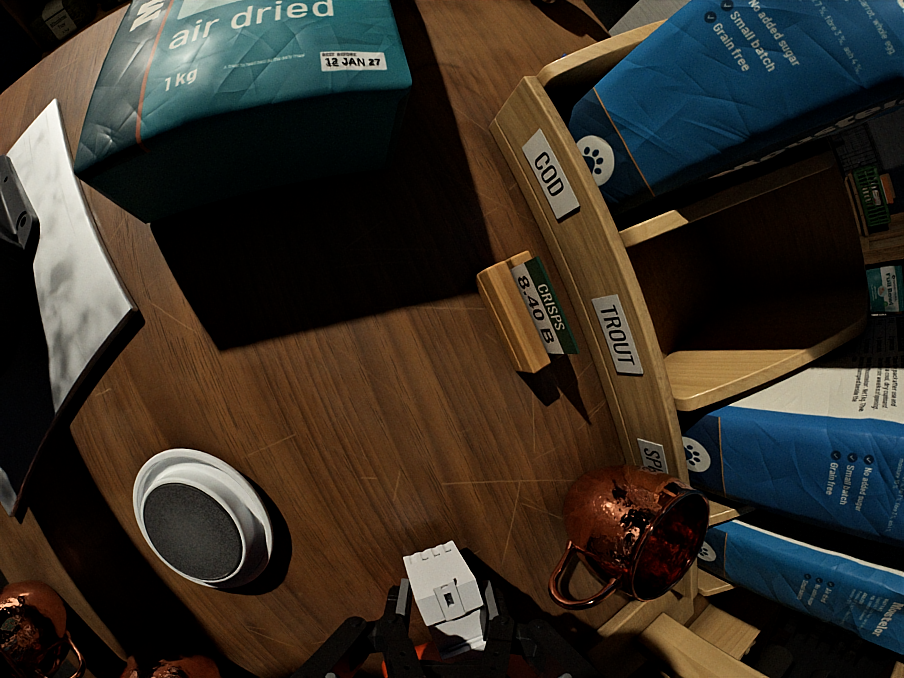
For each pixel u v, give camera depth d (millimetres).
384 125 154
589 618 254
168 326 166
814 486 111
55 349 125
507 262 213
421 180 220
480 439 225
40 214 116
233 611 162
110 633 110
